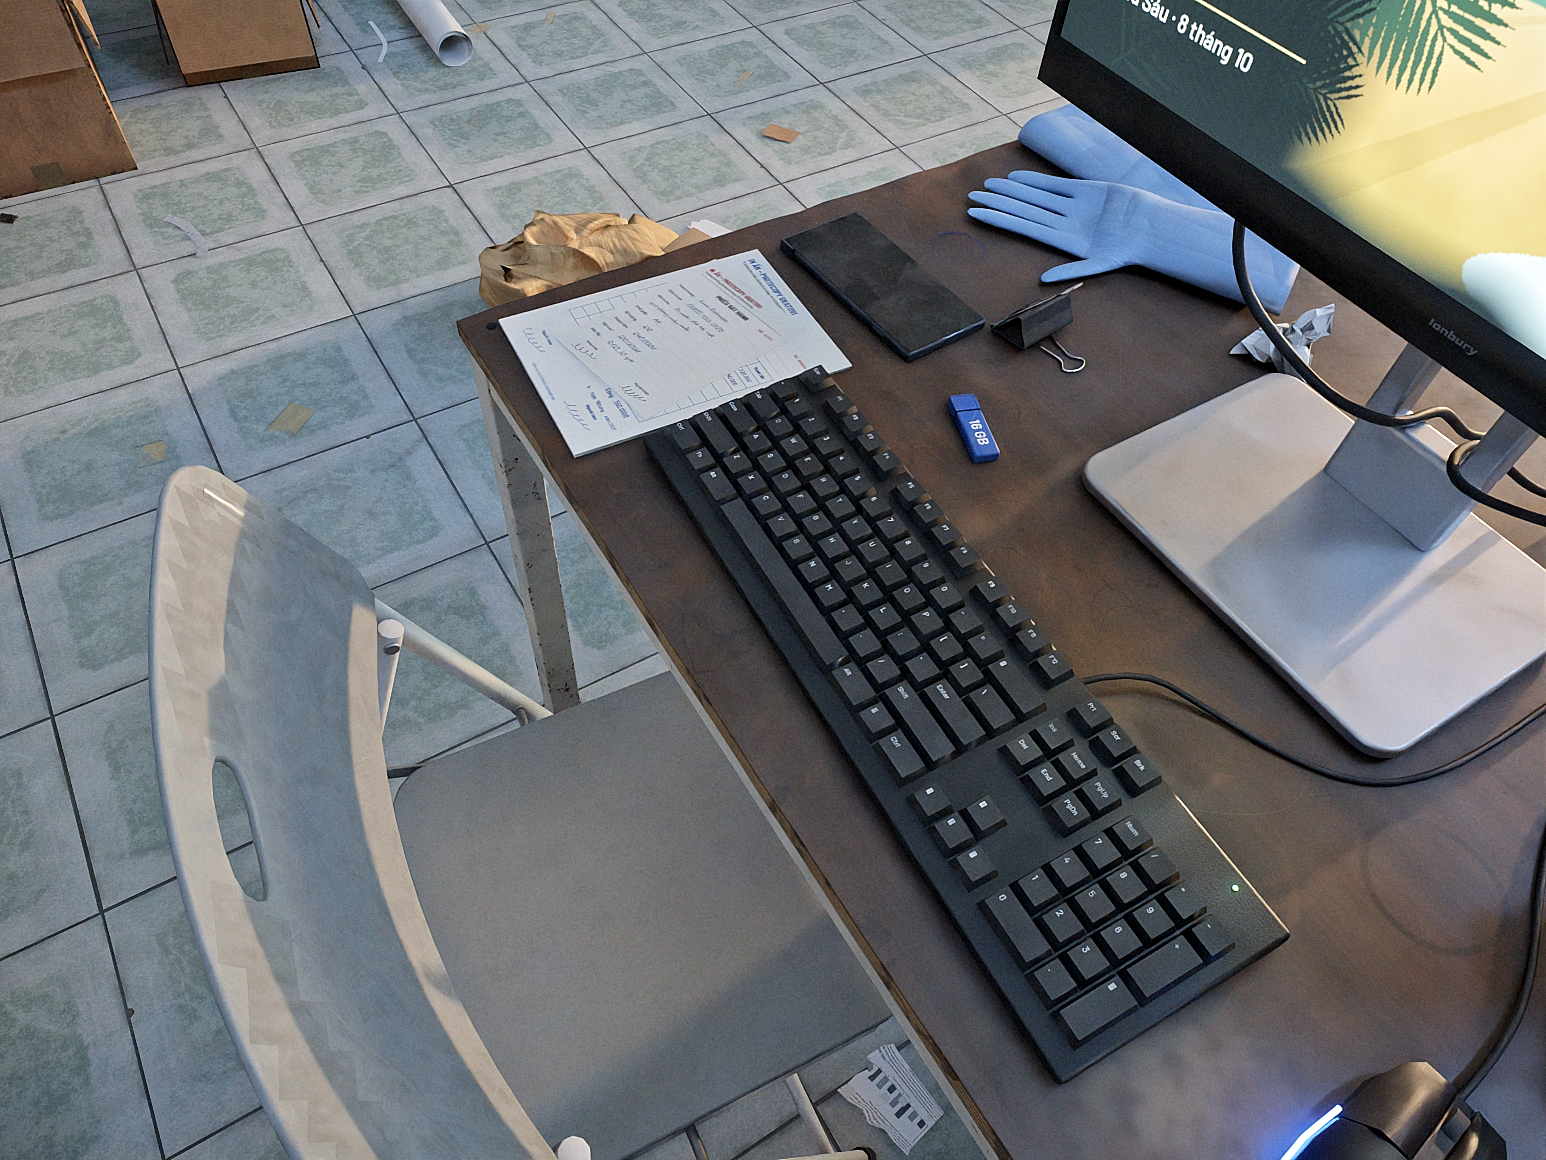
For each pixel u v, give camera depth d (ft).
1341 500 2.257
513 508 2.937
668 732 3.084
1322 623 2.056
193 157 7.160
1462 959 1.715
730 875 2.845
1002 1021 1.620
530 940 2.713
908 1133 3.782
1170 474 2.279
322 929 1.833
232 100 7.603
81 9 6.493
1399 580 2.131
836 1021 2.616
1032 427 2.406
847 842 1.782
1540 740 1.971
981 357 2.543
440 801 2.915
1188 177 2.047
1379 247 1.782
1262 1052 1.613
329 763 2.168
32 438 5.572
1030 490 2.289
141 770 4.479
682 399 2.391
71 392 5.786
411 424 5.768
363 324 6.237
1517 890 1.791
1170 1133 1.539
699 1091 2.506
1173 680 2.011
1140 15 2.003
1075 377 2.516
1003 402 2.452
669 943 2.731
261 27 7.485
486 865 2.821
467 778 2.960
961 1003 1.633
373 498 5.440
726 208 7.115
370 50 8.117
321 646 2.315
